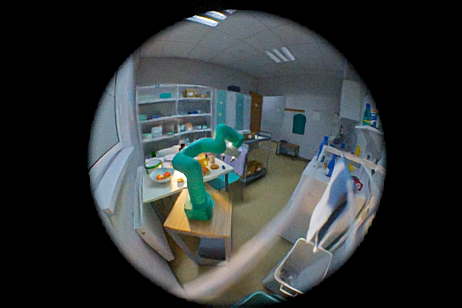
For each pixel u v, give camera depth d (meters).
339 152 0.330
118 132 0.754
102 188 0.280
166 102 1.853
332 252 0.477
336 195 0.169
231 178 1.376
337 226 0.531
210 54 1.720
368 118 0.457
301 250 0.558
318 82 2.076
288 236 0.933
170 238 0.910
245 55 1.807
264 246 0.069
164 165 1.007
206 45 1.343
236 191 1.821
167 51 1.228
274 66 2.218
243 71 2.820
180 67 1.760
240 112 2.805
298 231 0.830
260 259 0.787
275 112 4.632
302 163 2.938
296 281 0.469
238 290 0.493
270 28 0.816
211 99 2.223
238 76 2.884
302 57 1.435
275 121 4.772
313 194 0.684
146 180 0.732
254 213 1.380
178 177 0.826
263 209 1.444
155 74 1.472
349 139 1.518
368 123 0.428
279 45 1.240
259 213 1.378
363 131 0.571
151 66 1.321
